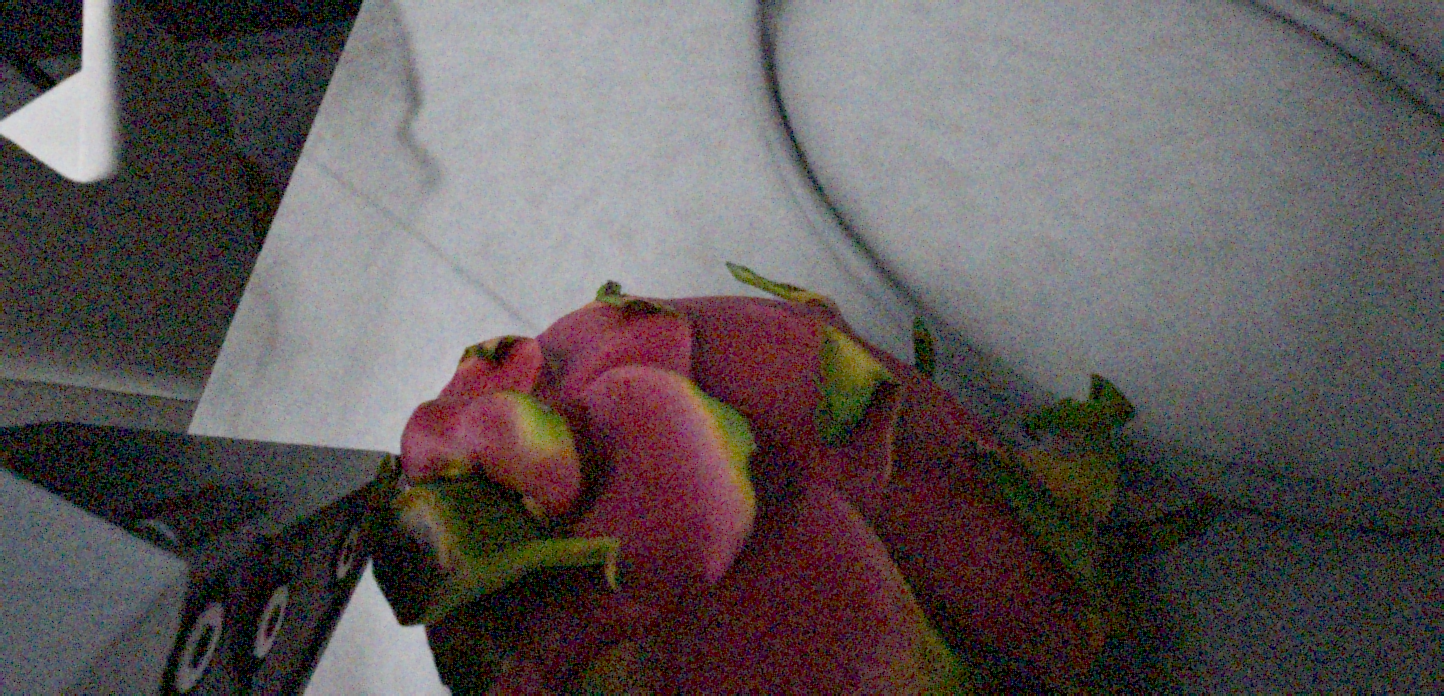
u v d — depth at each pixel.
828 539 0.077
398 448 0.176
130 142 0.926
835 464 0.083
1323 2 0.161
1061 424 0.102
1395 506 0.101
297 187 0.260
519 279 0.197
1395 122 0.139
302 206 0.252
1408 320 0.118
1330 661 0.097
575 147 0.222
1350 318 0.122
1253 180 0.143
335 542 0.075
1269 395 0.119
